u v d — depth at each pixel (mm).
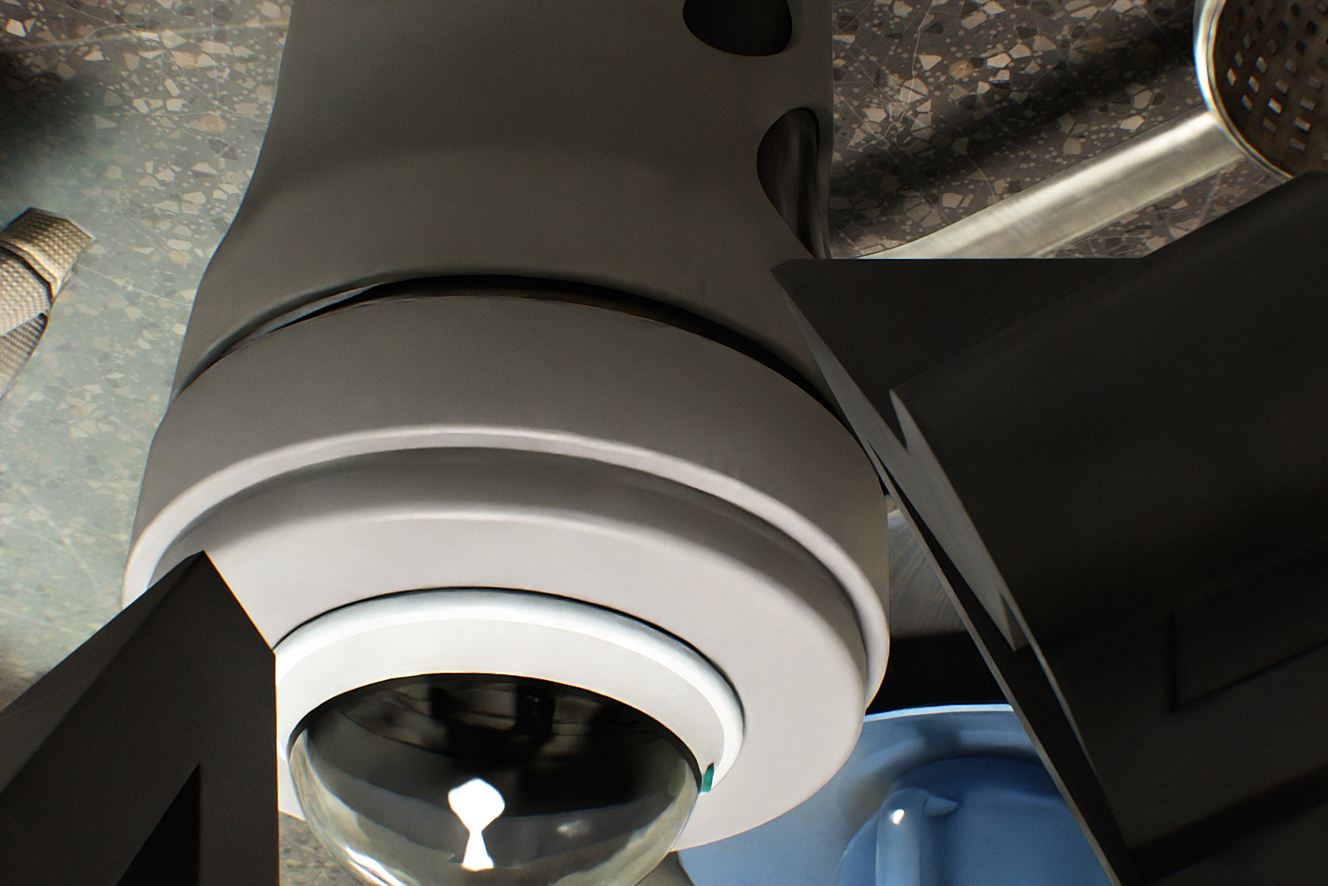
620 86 225
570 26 230
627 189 215
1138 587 88
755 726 222
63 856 136
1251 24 320
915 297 135
